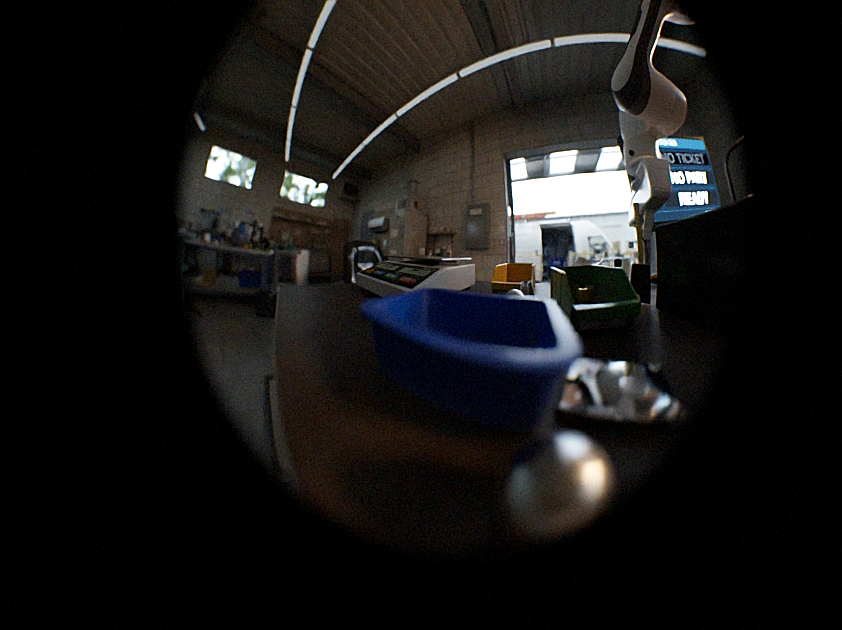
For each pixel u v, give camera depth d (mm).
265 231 2185
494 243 2288
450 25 1157
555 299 249
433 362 76
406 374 84
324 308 192
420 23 1109
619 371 64
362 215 4558
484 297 167
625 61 108
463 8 966
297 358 72
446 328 178
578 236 4173
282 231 2676
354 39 1063
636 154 179
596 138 1651
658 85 80
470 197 2596
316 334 119
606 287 204
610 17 548
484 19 1076
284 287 208
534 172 4208
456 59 1622
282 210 2681
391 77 1776
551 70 1562
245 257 1590
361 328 169
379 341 98
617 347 97
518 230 5206
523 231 5099
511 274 522
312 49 737
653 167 125
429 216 2991
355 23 875
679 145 177
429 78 1913
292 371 56
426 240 2834
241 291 758
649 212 159
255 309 875
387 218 3503
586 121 1737
